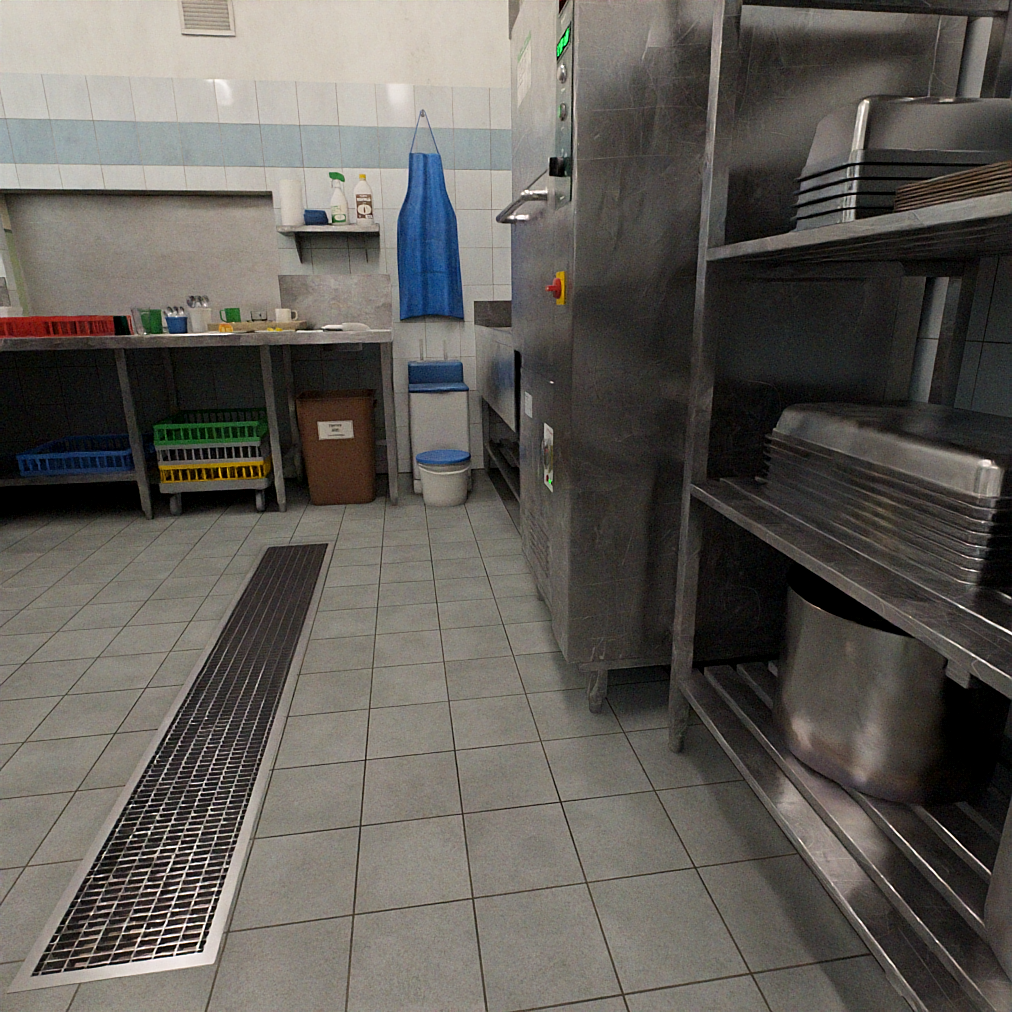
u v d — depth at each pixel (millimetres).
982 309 1327
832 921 1102
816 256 1138
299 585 2477
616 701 1722
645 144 1265
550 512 1776
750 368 1424
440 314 3848
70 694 1792
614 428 1417
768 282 1376
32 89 3292
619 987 1001
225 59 3379
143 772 1484
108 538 3021
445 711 1690
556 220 1421
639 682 1809
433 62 3519
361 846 1270
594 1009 970
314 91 3472
